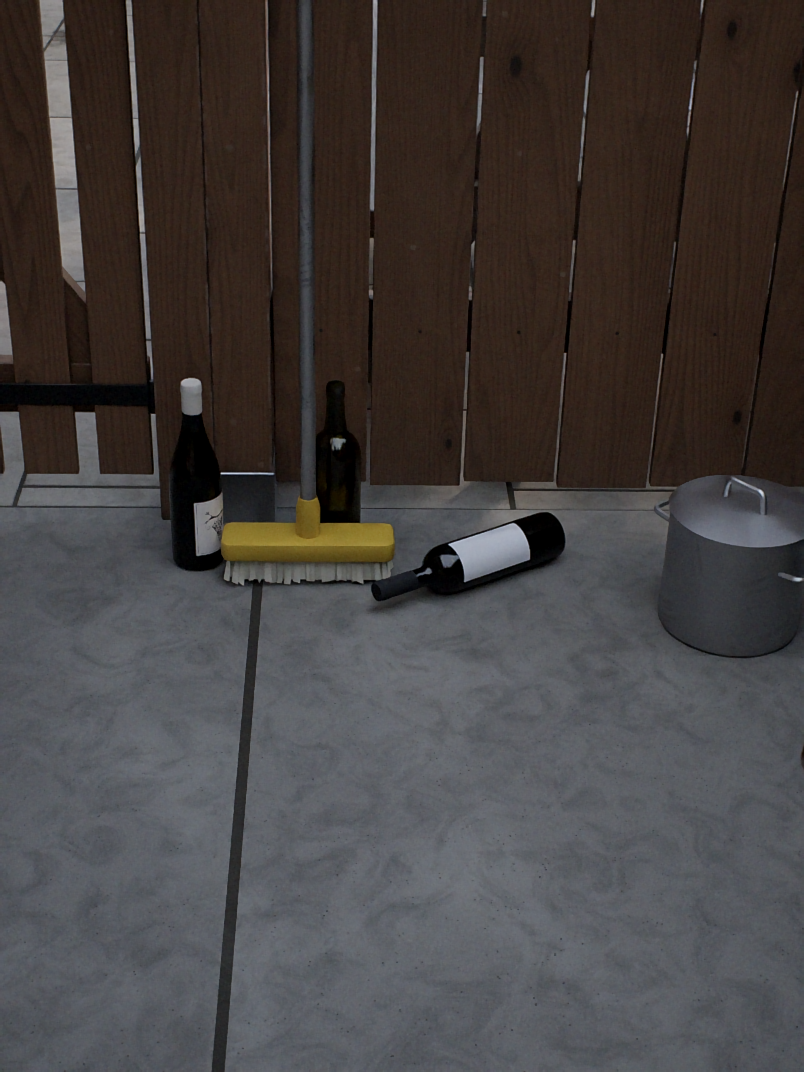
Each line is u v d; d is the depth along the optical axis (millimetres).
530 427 2599
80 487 2727
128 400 2552
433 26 2278
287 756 2120
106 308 2477
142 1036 1711
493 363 2541
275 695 2234
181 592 2454
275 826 2002
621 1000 1769
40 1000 1750
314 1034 1719
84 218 2405
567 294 2486
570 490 2756
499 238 2437
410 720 2193
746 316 2512
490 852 1970
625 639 2372
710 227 2438
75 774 2079
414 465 2628
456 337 2517
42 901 1880
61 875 1918
